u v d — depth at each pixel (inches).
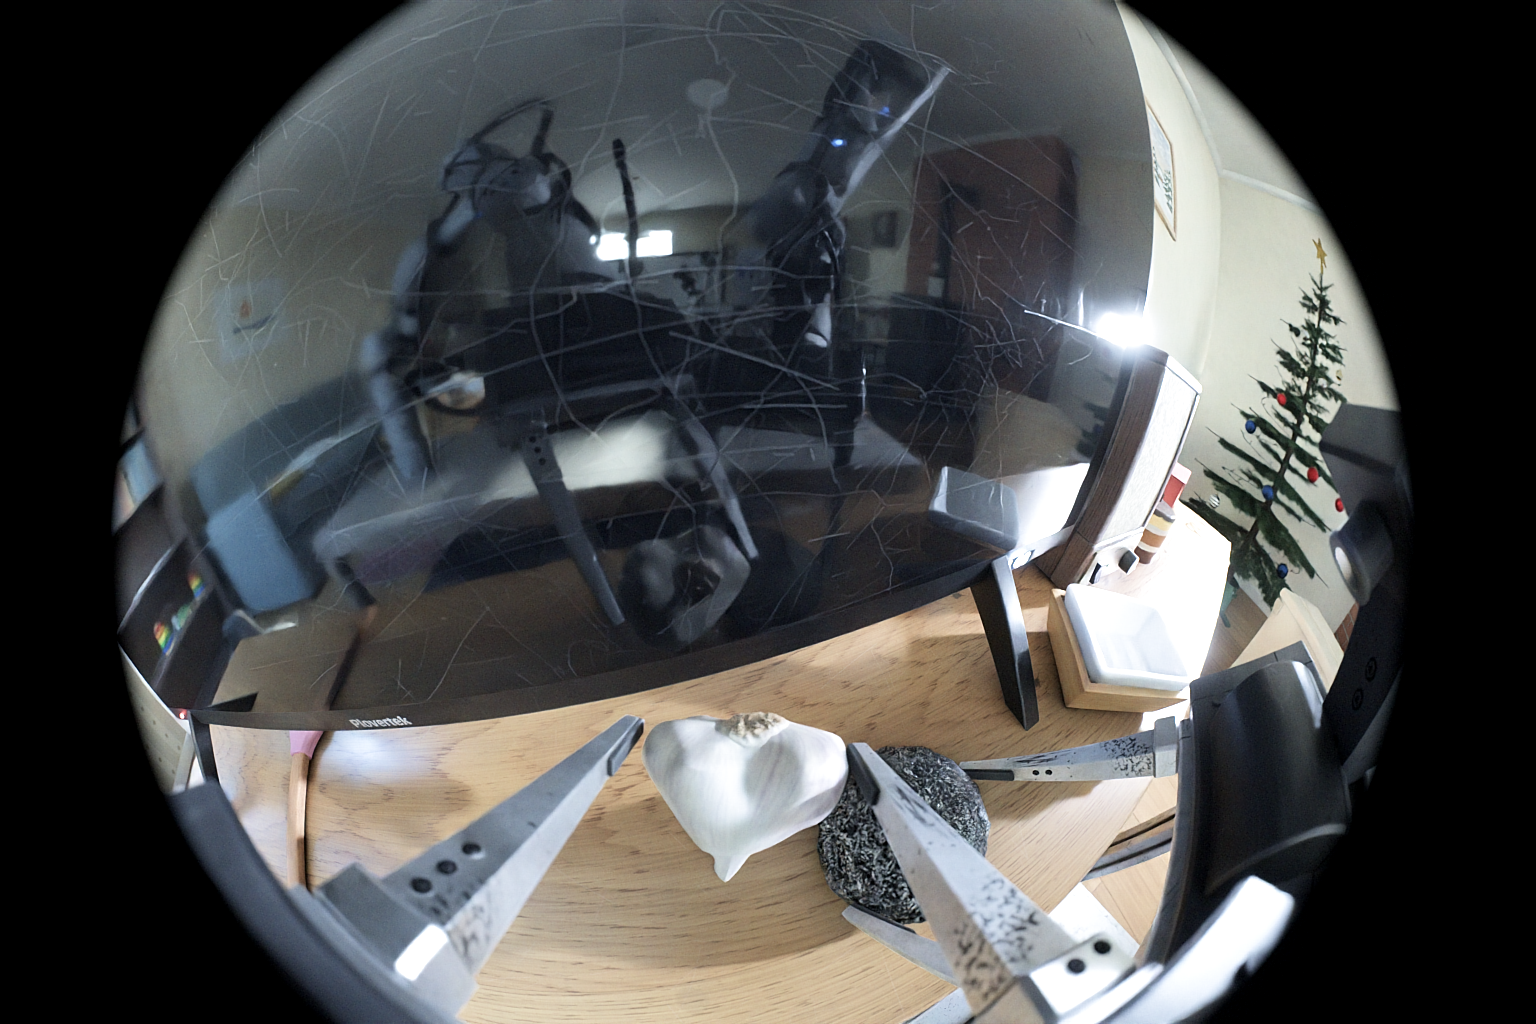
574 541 3.74
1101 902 10.49
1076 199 2.71
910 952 2.45
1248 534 25.73
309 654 2.64
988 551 7.26
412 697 3.97
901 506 5.29
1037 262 3.39
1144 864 11.10
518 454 2.97
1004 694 7.63
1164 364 5.22
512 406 2.69
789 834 3.58
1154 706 5.87
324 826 2.68
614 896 4.34
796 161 2.14
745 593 5.18
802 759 3.68
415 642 3.52
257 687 2.02
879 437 4.39
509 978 2.26
